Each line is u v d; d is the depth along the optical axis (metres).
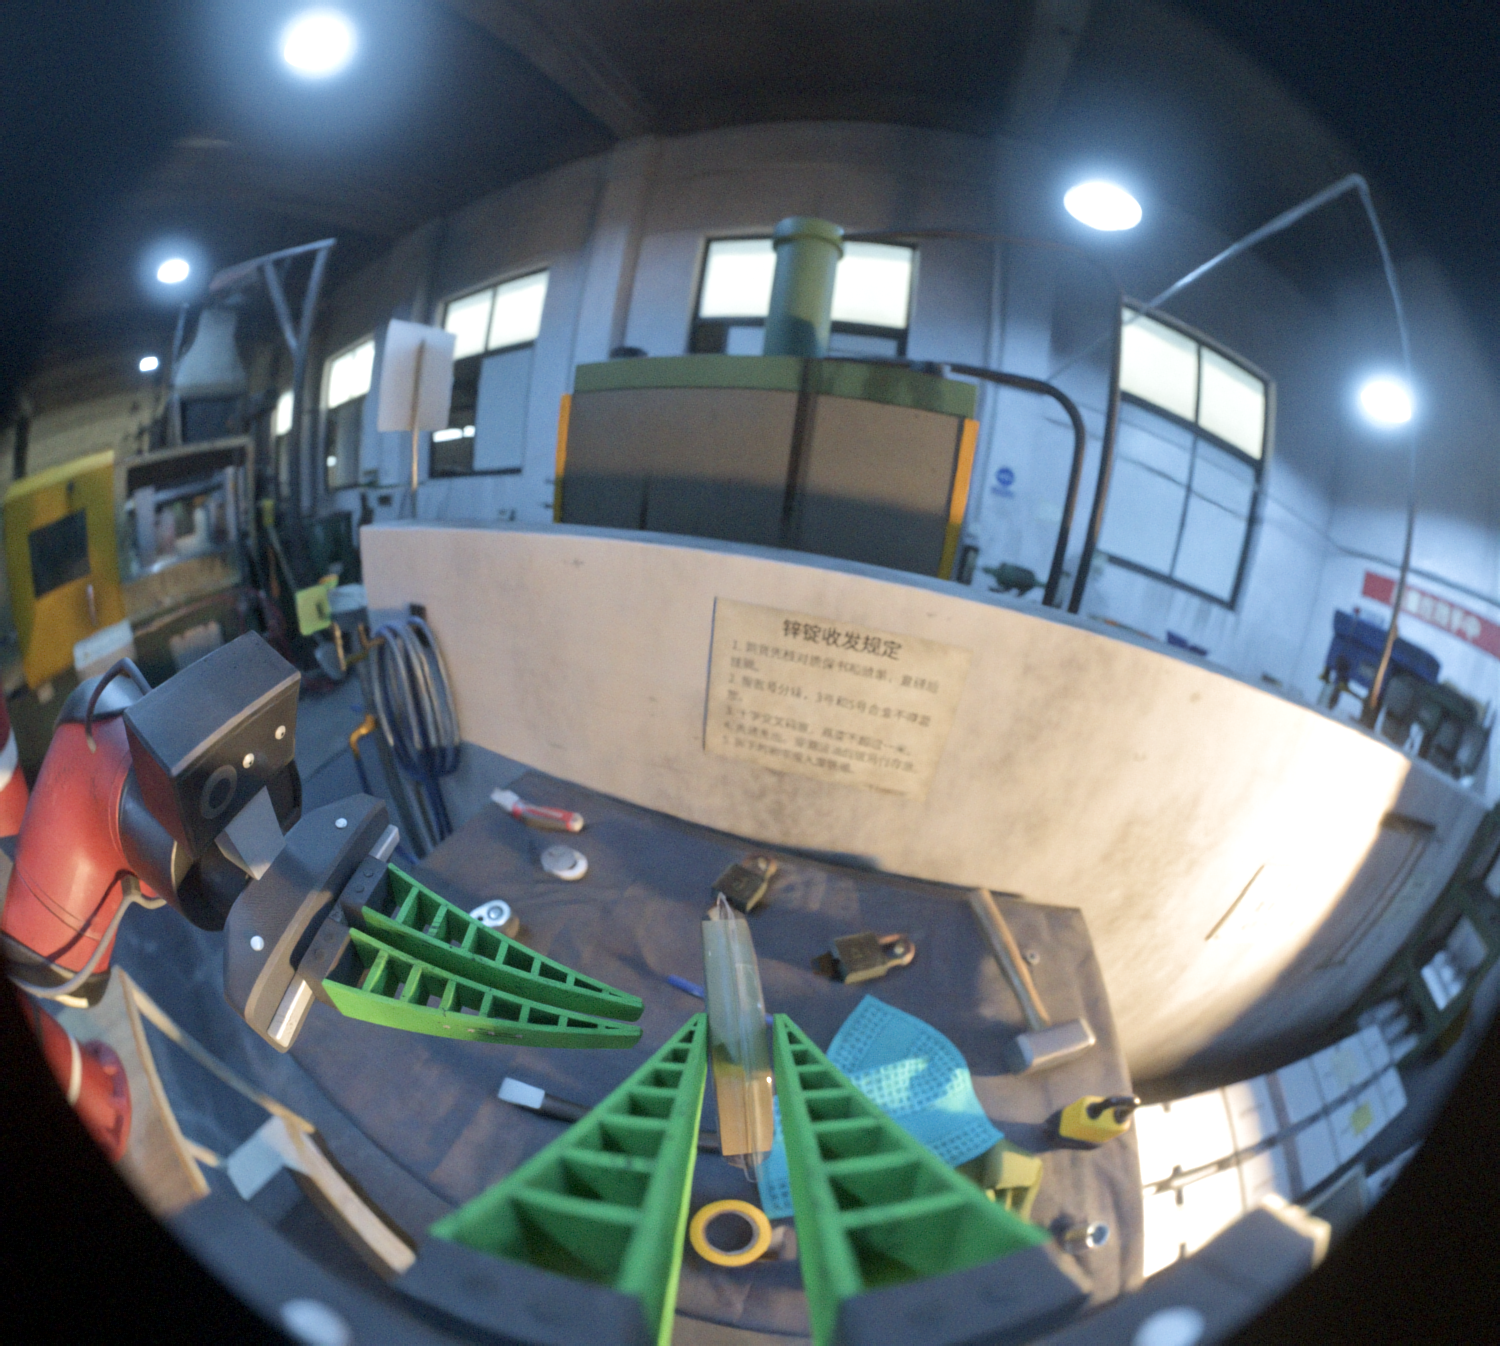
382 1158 0.409
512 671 0.658
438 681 0.724
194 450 1.042
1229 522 2.835
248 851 0.089
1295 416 1.907
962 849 0.569
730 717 0.582
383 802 0.164
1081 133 1.354
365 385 4.702
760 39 1.152
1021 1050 0.304
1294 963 0.456
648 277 3.334
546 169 2.773
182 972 0.431
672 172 2.727
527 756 0.720
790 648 0.527
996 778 0.519
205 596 1.526
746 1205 0.192
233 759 0.077
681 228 3.039
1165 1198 0.244
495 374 4.213
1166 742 0.436
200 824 0.063
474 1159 0.184
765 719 0.570
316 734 1.774
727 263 3.261
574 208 3.050
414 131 1.398
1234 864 0.451
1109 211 1.068
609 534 0.570
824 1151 0.058
